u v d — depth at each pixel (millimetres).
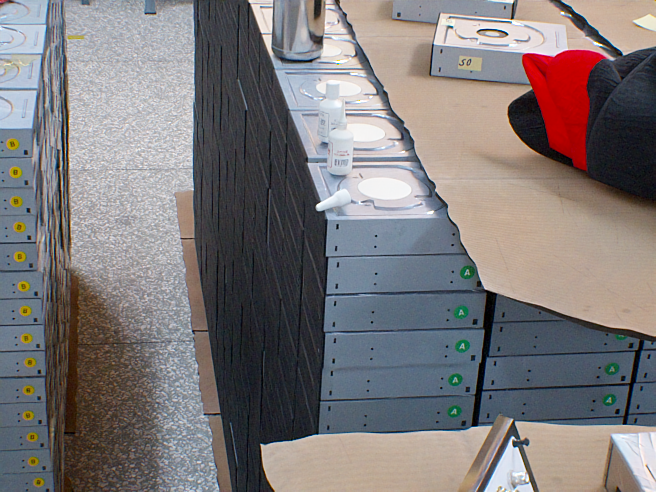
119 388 2784
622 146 1312
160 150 3987
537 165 1411
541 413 1439
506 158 1423
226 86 2378
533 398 1429
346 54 1761
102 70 4624
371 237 1307
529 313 1378
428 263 1330
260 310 1896
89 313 3066
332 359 1359
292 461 904
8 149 1700
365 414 1396
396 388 1389
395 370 1379
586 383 1432
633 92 1320
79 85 4472
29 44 2000
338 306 1332
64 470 2514
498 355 1397
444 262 1333
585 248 1231
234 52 2195
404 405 1399
